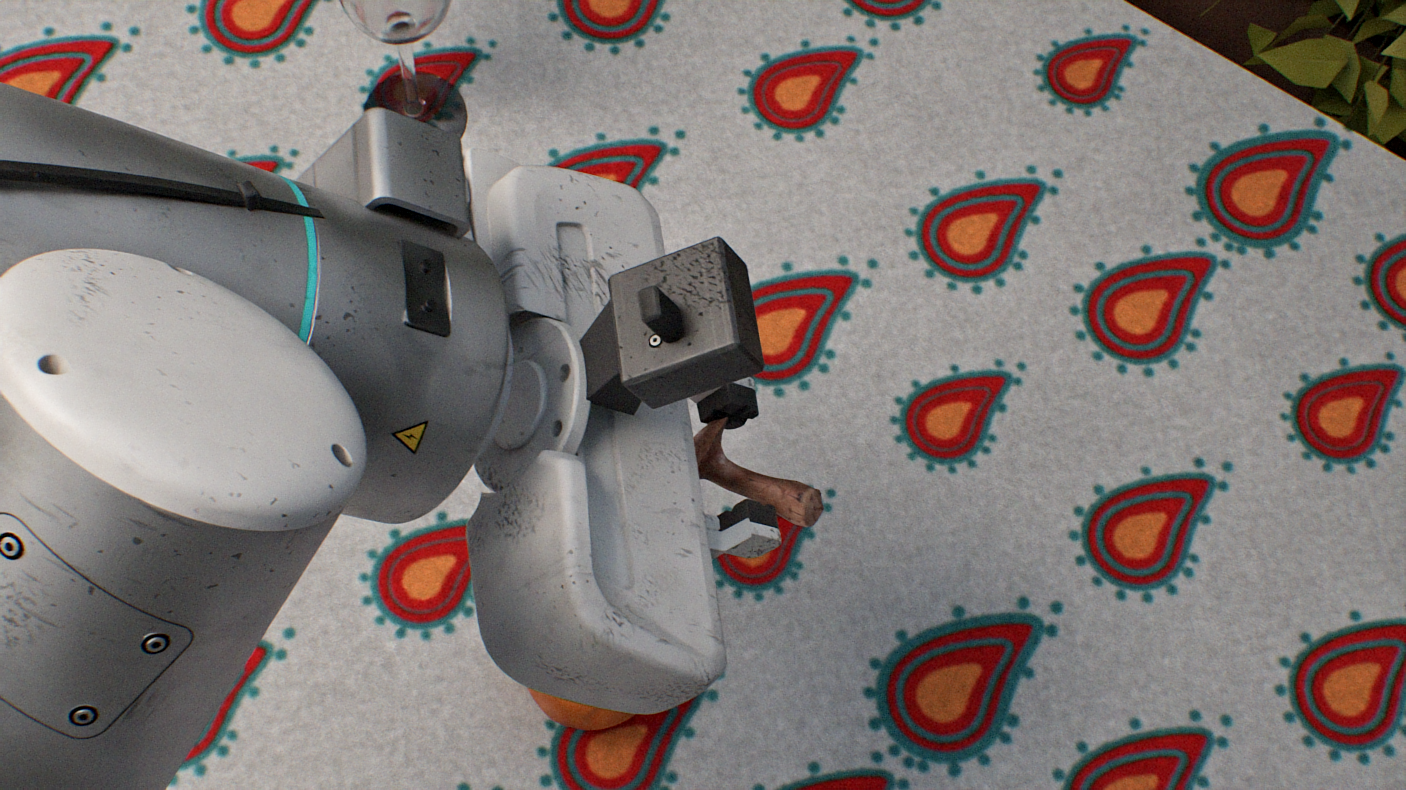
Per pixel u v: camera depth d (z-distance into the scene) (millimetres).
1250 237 1071
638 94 1080
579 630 602
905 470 1003
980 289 1047
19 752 463
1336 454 1023
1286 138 1098
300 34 1080
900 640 967
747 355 603
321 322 549
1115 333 1042
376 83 1071
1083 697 962
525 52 1086
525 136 1065
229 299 501
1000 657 967
